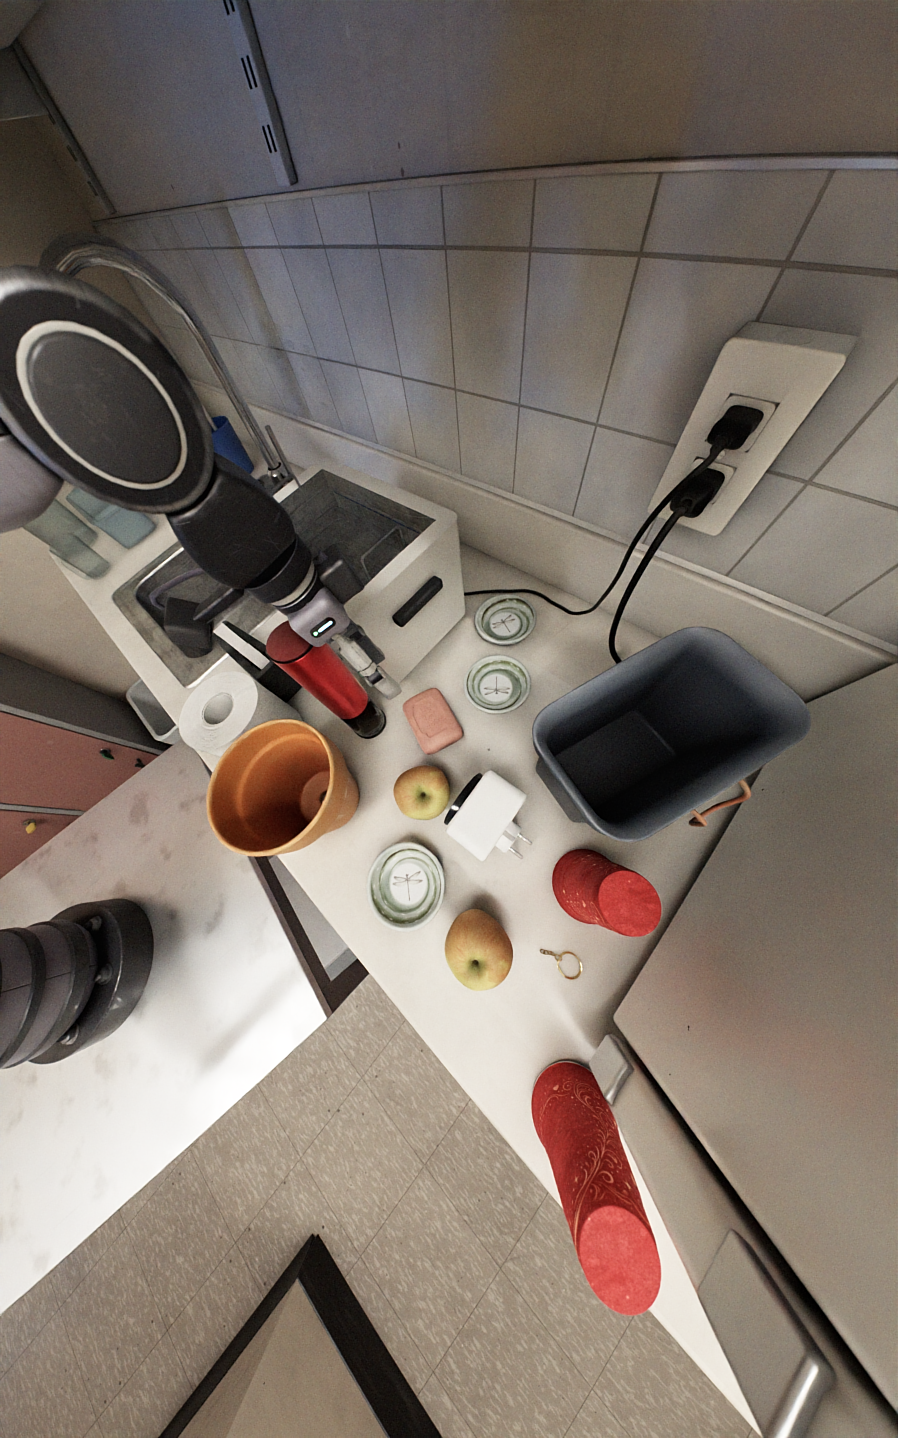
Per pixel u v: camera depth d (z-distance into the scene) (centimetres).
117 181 45.6
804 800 25.2
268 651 26.1
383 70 22.1
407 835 38.3
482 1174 87.9
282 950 43.3
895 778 19.7
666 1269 23.3
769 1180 12.8
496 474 41.8
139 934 44.9
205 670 52.7
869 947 15.2
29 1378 83.4
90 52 33.4
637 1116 19.6
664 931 31.2
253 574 15.4
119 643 59.3
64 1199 36.4
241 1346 76.7
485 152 22.3
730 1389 20.7
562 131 19.7
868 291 16.9
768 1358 9.5
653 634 43.3
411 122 23.4
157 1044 41.2
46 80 39.5
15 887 52.9
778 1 13.2
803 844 22.6
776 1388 9.0
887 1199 10.0
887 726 22.8
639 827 22.9
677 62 15.7
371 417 48.4
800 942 18.3
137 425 9.6
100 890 50.4
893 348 17.7
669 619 39.9
